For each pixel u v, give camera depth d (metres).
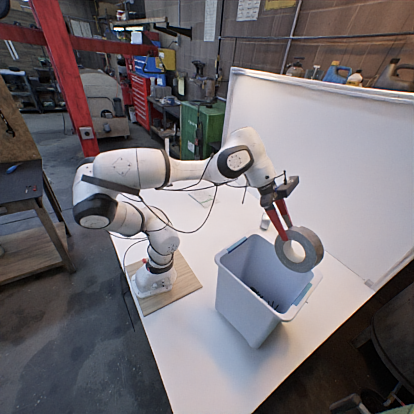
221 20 2.620
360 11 1.555
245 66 2.555
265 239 0.882
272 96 1.339
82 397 1.309
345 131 1.040
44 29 1.877
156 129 4.542
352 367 1.544
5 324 1.600
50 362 1.433
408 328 1.212
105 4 5.311
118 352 1.496
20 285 1.840
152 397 1.325
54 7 1.844
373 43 1.534
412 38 1.386
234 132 0.612
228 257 0.839
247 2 2.305
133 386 1.359
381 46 1.503
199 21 3.064
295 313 0.634
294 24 1.928
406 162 0.884
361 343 1.589
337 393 1.421
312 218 1.338
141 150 0.527
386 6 1.449
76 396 1.312
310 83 1.097
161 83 4.168
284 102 1.279
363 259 1.137
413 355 1.196
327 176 1.179
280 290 0.908
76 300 1.766
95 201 0.512
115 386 1.354
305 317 0.969
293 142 1.303
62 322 1.626
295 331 0.916
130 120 5.954
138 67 4.604
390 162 0.927
